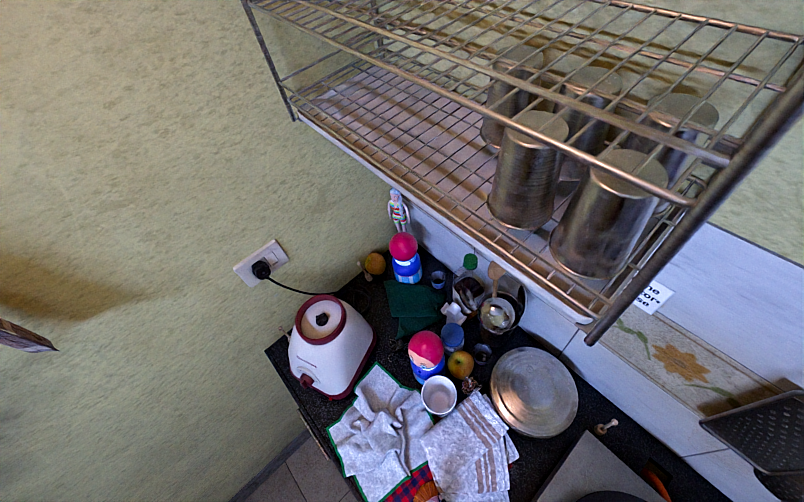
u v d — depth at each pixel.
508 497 0.744
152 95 0.505
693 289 0.481
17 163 0.447
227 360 0.935
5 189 0.453
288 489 1.492
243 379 1.031
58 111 0.447
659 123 0.300
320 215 0.876
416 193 0.434
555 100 0.209
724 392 0.548
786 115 0.135
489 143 0.465
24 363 0.586
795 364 0.434
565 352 0.858
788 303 0.398
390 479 0.786
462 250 0.959
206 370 0.900
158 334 0.738
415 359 0.776
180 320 0.758
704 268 0.451
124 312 0.659
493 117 0.259
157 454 0.949
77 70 0.439
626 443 0.780
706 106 0.303
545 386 0.796
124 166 0.530
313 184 0.805
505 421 0.788
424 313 1.002
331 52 0.658
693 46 0.330
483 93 0.550
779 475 0.516
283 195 0.764
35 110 0.432
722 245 0.416
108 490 0.895
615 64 0.390
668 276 0.500
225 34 0.526
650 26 0.346
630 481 0.676
